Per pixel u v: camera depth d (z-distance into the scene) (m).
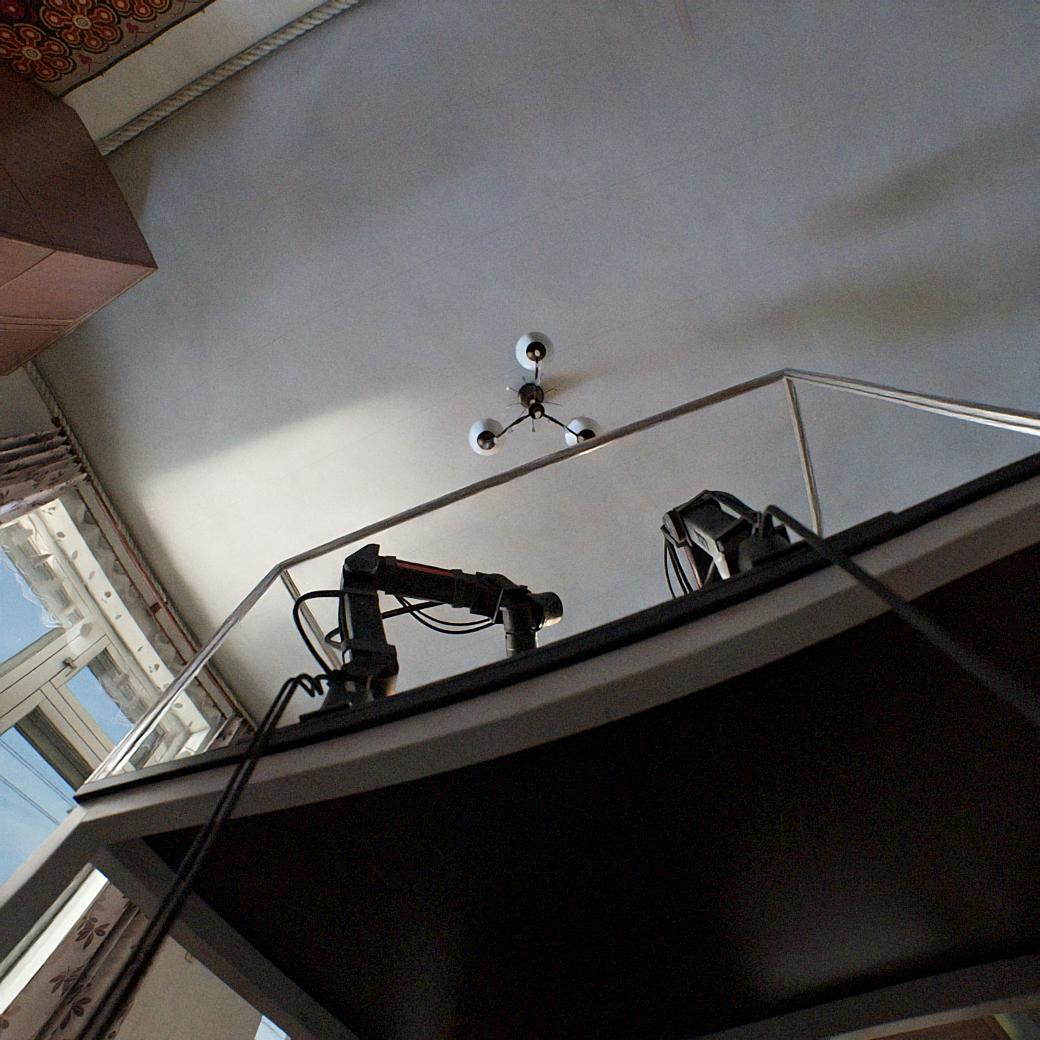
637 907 0.632
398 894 0.611
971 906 0.684
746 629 0.433
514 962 0.678
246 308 1.968
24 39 1.250
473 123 1.758
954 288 1.975
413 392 2.114
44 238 1.185
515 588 0.973
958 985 0.731
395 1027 0.759
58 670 1.809
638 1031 0.781
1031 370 2.102
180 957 1.648
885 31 1.646
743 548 0.573
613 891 0.616
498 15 1.616
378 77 1.680
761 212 1.884
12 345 1.568
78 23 1.264
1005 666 0.516
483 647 2.520
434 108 1.732
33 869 0.463
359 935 0.650
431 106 1.729
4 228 1.082
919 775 0.570
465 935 0.648
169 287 1.915
